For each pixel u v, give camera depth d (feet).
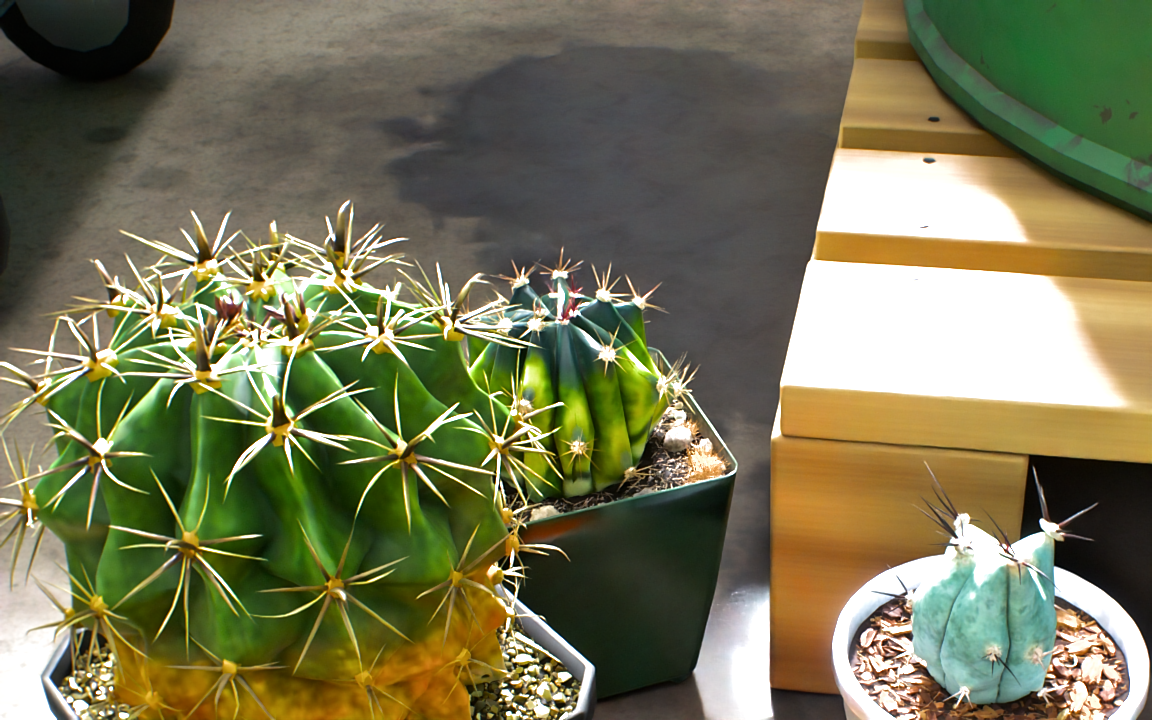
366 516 1.423
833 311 2.057
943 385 1.924
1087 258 2.199
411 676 1.510
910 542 2.031
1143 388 1.918
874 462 1.972
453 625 1.509
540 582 1.984
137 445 1.357
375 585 1.439
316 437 1.322
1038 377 1.937
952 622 1.690
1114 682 1.766
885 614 1.746
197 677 1.447
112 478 1.319
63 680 1.684
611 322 1.975
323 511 1.384
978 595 1.670
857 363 1.962
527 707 1.652
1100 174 2.250
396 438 1.376
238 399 1.380
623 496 2.000
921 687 1.762
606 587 2.031
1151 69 2.143
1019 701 1.750
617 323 1.978
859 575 2.070
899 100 2.564
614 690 2.167
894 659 1.796
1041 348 1.987
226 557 1.352
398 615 1.469
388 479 1.383
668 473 2.043
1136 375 1.940
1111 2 2.152
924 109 2.537
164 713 1.549
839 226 2.235
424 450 1.451
